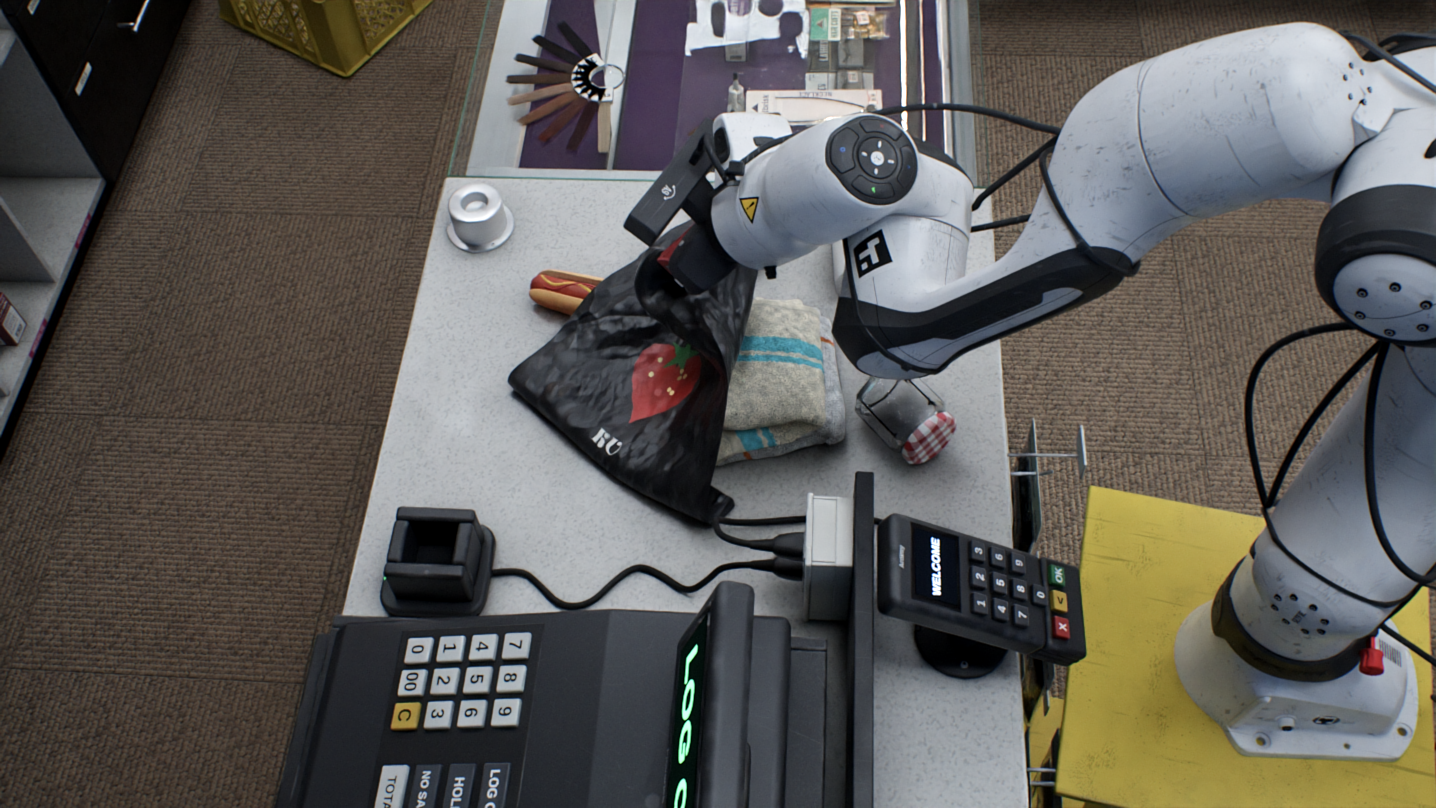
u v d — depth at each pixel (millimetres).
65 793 2129
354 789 1027
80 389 2561
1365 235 748
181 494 2422
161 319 2645
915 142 1065
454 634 1078
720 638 881
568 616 1058
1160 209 869
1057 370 2478
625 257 1482
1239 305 2538
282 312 2640
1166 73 841
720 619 889
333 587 2305
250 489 2421
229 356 2587
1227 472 2344
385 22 3088
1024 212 2689
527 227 1513
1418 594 1360
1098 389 2451
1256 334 2500
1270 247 2610
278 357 2580
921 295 1015
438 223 1523
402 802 1008
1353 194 768
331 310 2637
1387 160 768
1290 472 2338
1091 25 2974
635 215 1125
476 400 1387
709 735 847
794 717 1074
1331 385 2431
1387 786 1257
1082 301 941
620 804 967
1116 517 1424
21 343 2479
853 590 1121
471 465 1345
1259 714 1258
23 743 2178
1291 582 989
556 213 1523
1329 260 771
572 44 1669
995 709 1181
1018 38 2962
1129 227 888
